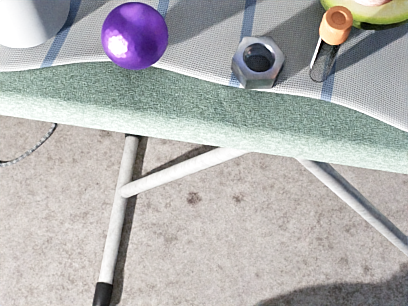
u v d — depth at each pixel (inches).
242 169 56.64
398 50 21.28
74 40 21.21
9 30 20.29
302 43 21.30
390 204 55.95
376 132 20.52
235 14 21.57
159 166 56.63
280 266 54.40
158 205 55.68
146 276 54.04
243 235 55.07
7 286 53.68
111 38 19.70
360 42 21.34
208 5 21.64
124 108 20.66
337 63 21.12
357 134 20.50
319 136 20.48
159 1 21.66
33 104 20.75
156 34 19.75
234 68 20.68
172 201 55.79
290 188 56.23
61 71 20.96
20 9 19.55
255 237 55.03
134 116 20.65
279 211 55.67
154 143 57.19
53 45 21.15
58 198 55.75
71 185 56.07
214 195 55.98
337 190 39.31
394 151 20.41
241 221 55.39
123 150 56.27
